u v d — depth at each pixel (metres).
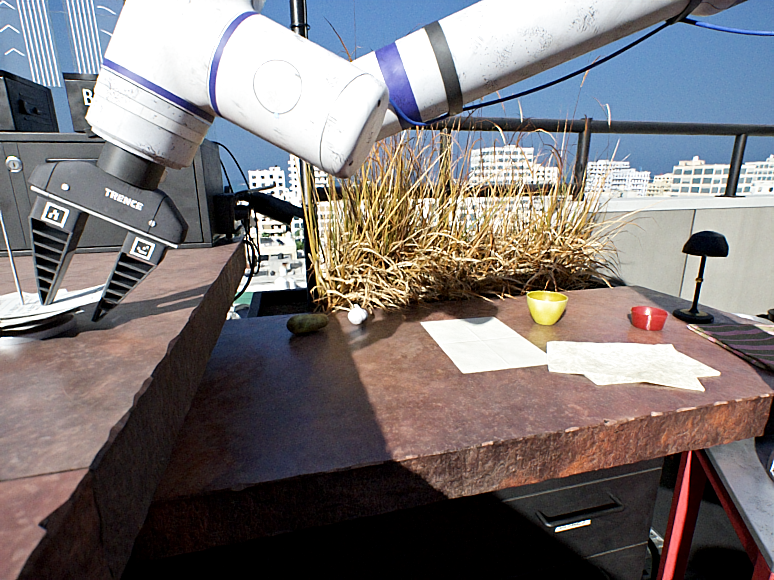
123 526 0.261
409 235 1.380
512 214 1.397
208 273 0.683
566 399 0.699
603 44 0.470
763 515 0.586
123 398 0.294
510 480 0.616
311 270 1.378
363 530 0.731
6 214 0.830
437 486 0.587
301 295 1.485
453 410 0.670
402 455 0.562
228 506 0.515
